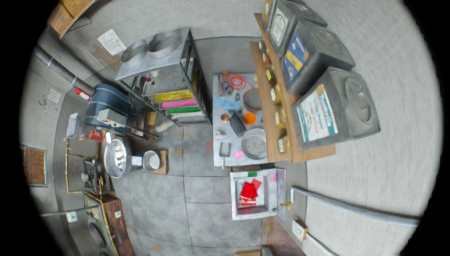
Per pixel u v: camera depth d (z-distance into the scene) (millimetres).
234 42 1029
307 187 621
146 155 1754
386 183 142
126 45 784
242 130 1036
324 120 275
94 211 1007
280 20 408
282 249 1463
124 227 1435
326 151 417
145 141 2037
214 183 1868
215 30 878
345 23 231
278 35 474
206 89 1757
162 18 657
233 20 785
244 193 1173
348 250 167
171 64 673
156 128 2107
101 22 411
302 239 480
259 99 1377
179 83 1070
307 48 291
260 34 928
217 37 958
